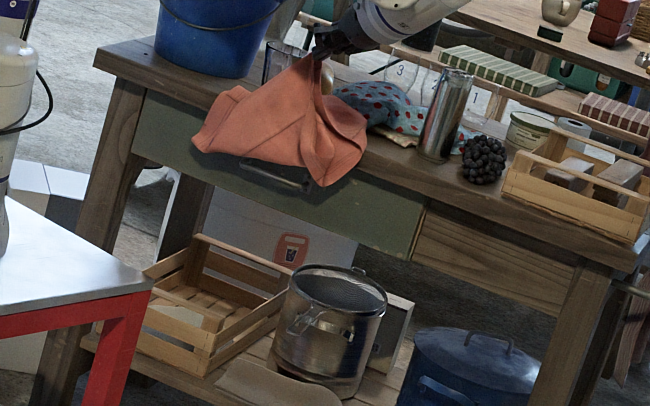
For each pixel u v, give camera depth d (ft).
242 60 9.848
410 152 9.490
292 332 10.349
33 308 7.571
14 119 7.645
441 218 9.377
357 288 10.753
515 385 9.894
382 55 24.896
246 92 9.488
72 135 16.765
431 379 9.785
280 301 11.101
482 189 9.195
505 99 20.527
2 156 7.674
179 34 9.736
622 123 17.052
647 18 15.622
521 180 9.104
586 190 9.743
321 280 10.748
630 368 15.120
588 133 16.057
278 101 9.349
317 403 10.075
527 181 9.094
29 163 11.488
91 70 19.294
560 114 17.193
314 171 9.181
